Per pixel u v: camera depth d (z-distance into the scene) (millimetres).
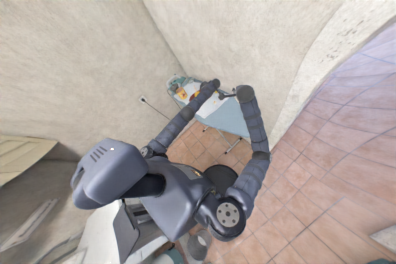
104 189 118
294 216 845
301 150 1057
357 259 678
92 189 109
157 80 1129
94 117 937
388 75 1025
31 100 663
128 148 148
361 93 1024
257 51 359
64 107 747
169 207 253
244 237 945
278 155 1160
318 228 756
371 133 871
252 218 1000
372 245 681
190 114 550
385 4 176
